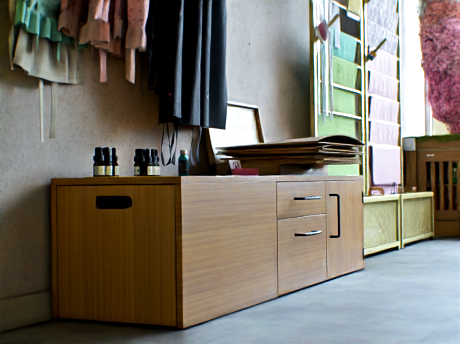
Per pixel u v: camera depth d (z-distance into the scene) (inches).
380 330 85.51
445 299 106.43
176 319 87.52
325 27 154.59
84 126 101.46
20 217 90.93
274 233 108.55
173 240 87.58
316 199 122.38
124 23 102.19
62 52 95.07
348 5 173.51
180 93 110.57
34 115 93.24
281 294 110.33
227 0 136.49
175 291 87.50
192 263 89.05
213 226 93.44
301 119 164.82
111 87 106.68
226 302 96.04
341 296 110.39
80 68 100.55
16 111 90.59
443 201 218.85
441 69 226.13
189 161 124.48
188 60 115.41
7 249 89.02
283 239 111.18
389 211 173.75
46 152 95.00
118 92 108.07
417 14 249.09
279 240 109.98
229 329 87.25
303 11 166.58
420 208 197.43
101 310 91.64
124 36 103.18
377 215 166.05
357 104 196.62
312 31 156.11
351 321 91.09
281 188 110.82
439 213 219.20
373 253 172.12
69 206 93.52
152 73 107.32
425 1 233.07
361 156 181.80
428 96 234.45
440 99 228.22
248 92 143.17
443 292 112.88
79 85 100.68
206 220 91.99
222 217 95.43
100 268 91.68
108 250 91.21
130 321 89.97
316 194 122.41
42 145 94.39
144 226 89.16
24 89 91.80
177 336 83.73
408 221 187.21
